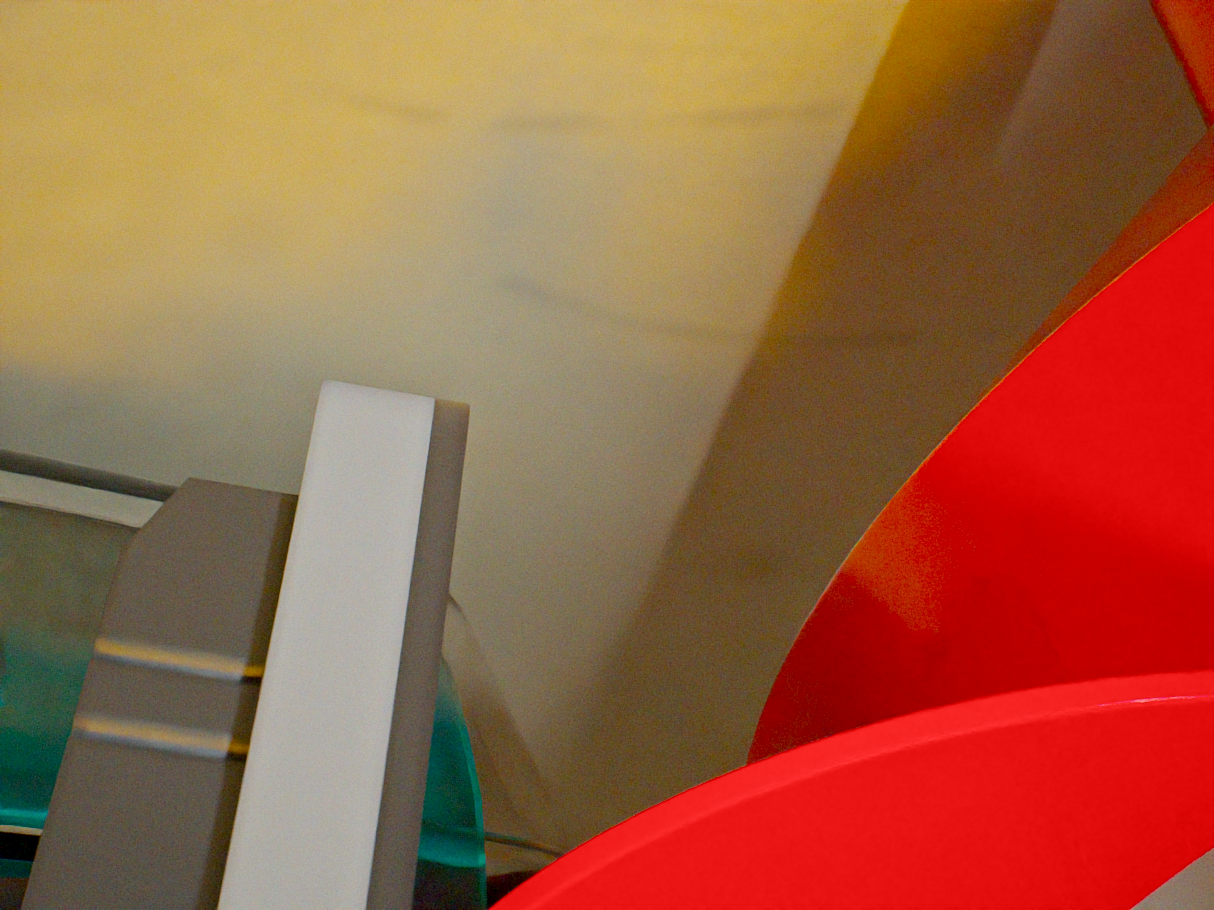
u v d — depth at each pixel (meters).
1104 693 0.071
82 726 0.087
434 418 0.098
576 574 0.253
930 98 0.208
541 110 0.197
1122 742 0.073
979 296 0.233
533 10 0.188
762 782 0.072
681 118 0.202
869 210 0.218
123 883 0.082
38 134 0.186
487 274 0.212
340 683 0.086
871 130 0.210
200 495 0.098
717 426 0.239
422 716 0.085
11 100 0.182
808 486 0.251
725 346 0.229
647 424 0.235
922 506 0.097
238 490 0.098
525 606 0.255
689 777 0.295
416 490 0.095
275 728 0.084
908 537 0.097
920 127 0.211
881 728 0.072
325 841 0.080
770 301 0.225
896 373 0.239
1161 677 0.072
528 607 0.256
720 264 0.219
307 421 0.222
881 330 0.233
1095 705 0.071
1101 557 0.086
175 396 0.214
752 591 0.265
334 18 0.184
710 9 0.193
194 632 0.092
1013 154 0.217
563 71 0.195
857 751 0.072
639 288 0.219
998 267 0.230
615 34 0.193
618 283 0.217
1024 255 0.229
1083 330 0.091
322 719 0.084
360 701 0.085
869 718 0.098
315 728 0.084
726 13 0.194
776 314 0.227
